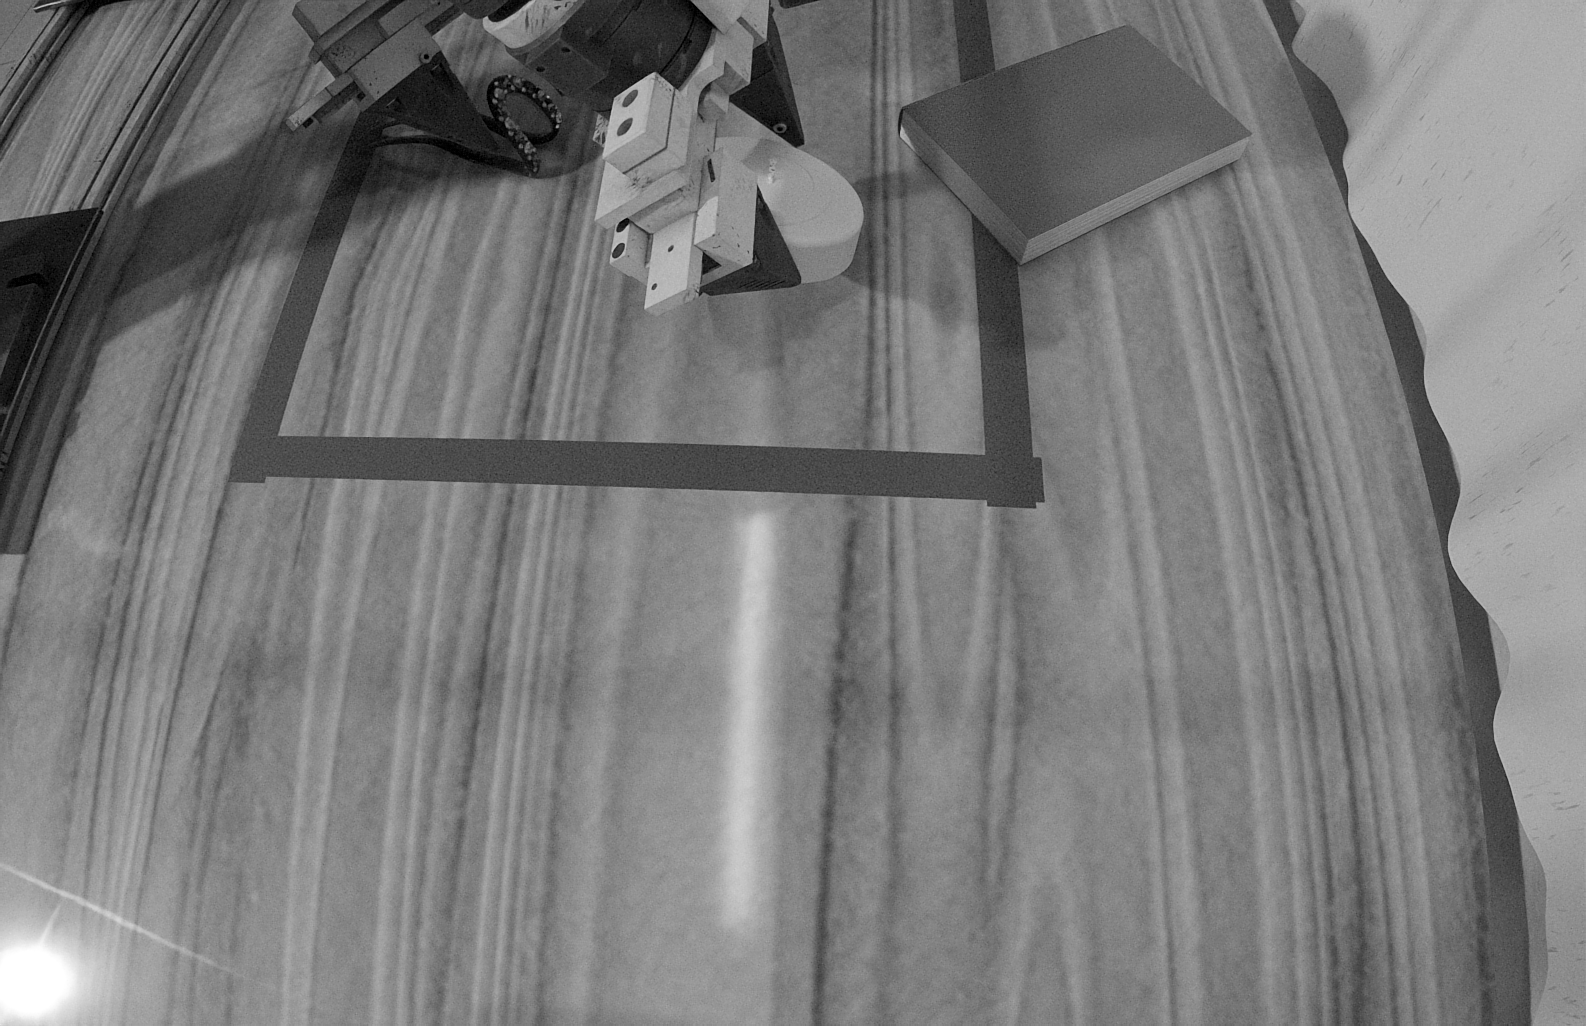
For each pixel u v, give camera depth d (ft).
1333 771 1.156
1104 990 1.053
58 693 1.179
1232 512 1.307
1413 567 1.273
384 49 1.230
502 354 1.406
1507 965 1.183
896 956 1.074
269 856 1.104
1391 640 1.228
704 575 1.267
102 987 1.014
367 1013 1.030
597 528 1.293
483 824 1.132
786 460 1.334
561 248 1.487
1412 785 1.144
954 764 1.169
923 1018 1.044
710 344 1.411
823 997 1.055
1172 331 1.431
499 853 1.118
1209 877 1.105
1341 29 1.586
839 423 1.359
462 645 1.225
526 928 1.082
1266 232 1.522
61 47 1.811
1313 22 1.642
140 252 1.512
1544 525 1.070
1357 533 1.295
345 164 1.578
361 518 1.297
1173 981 1.054
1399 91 1.381
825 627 1.240
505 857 1.116
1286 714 1.189
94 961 1.028
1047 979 1.060
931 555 1.280
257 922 1.068
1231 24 1.764
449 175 1.559
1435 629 1.234
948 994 1.055
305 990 1.036
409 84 1.279
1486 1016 1.008
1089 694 1.204
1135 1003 1.045
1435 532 1.296
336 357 1.407
